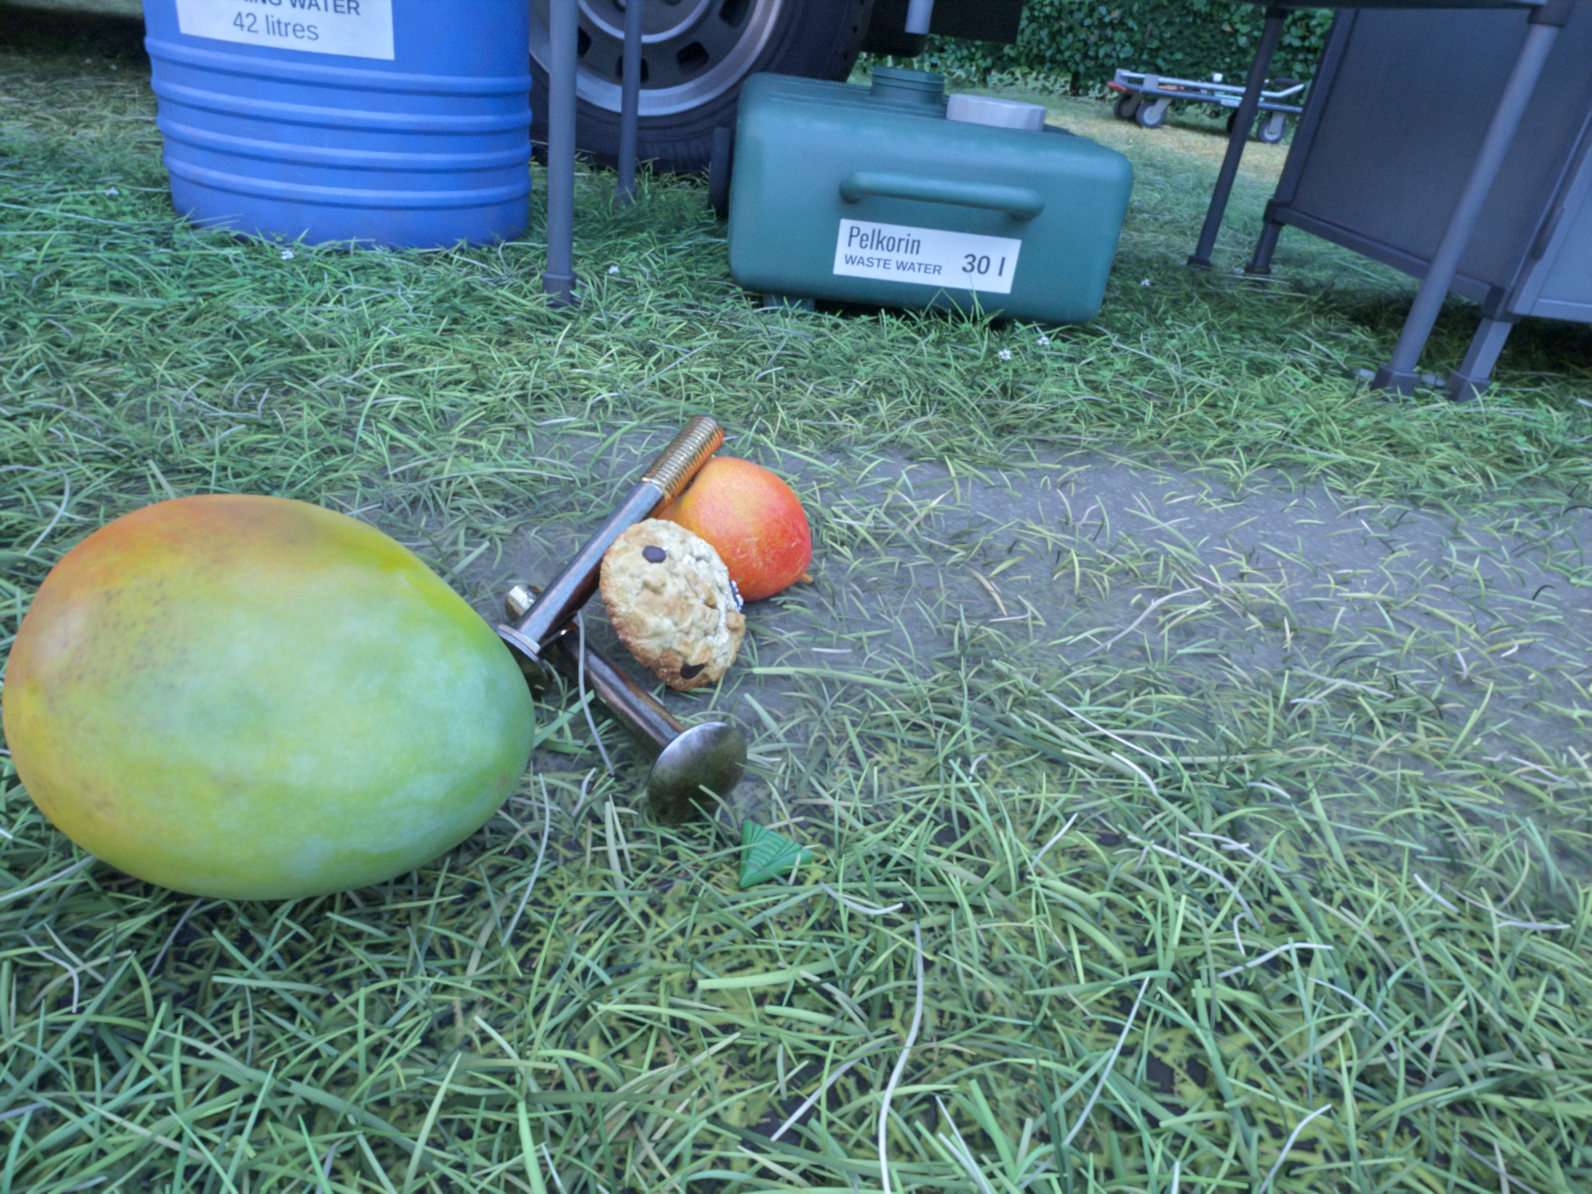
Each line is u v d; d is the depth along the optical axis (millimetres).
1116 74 4742
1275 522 708
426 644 295
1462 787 450
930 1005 310
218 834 269
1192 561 636
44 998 292
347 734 275
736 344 913
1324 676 534
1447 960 366
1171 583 601
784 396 803
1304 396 929
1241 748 468
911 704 468
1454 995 354
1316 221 1311
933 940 348
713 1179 269
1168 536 665
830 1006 316
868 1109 291
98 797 269
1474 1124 310
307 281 948
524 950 325
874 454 731
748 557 486
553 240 928
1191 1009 330
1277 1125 302
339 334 784
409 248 1027
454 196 1046
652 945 325
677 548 439
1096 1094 287
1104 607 572
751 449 696
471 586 494
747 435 738
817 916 341
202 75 953
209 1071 278
